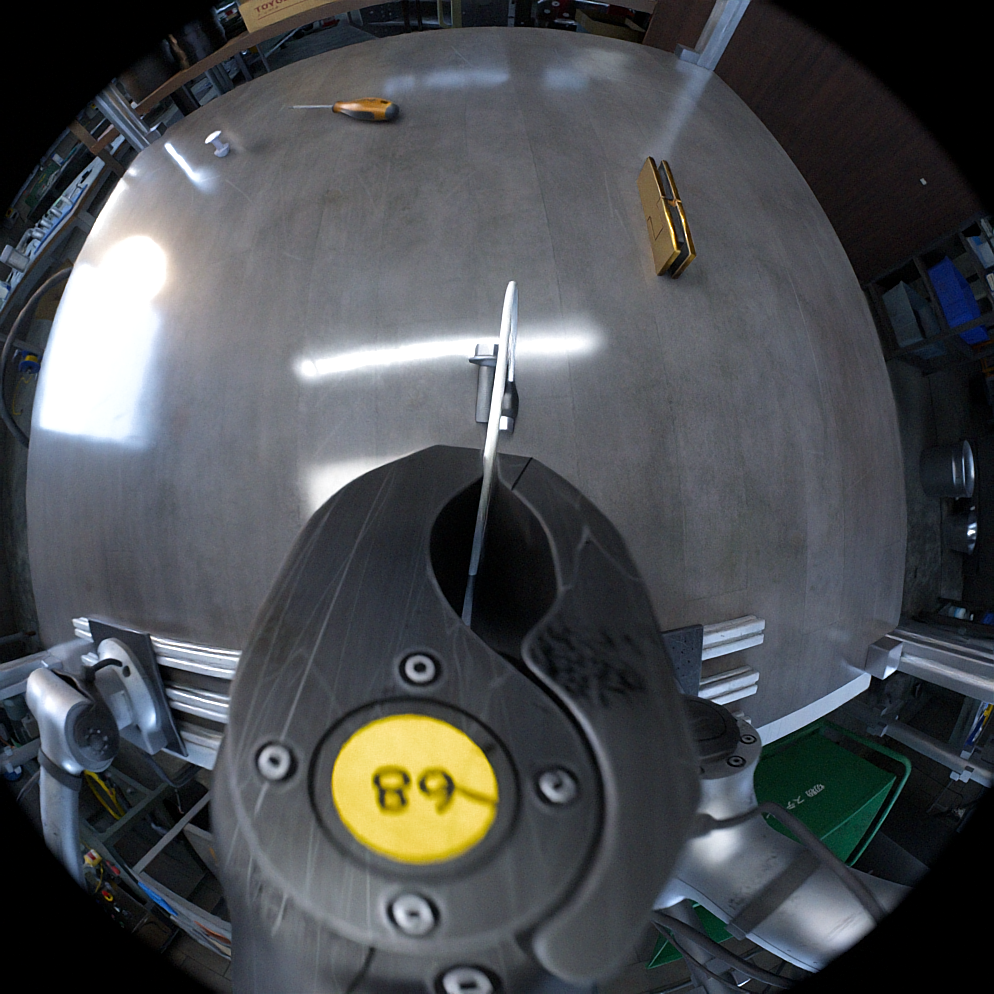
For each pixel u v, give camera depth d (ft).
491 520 0.348
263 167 0.871
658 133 0.911
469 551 0.361
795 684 0.872
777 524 0.880
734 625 0.822
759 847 0.250
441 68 0.902
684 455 0.876
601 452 0.871
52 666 0.714
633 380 0.877
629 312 0.882
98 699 0.492
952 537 3.698
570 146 0.896
